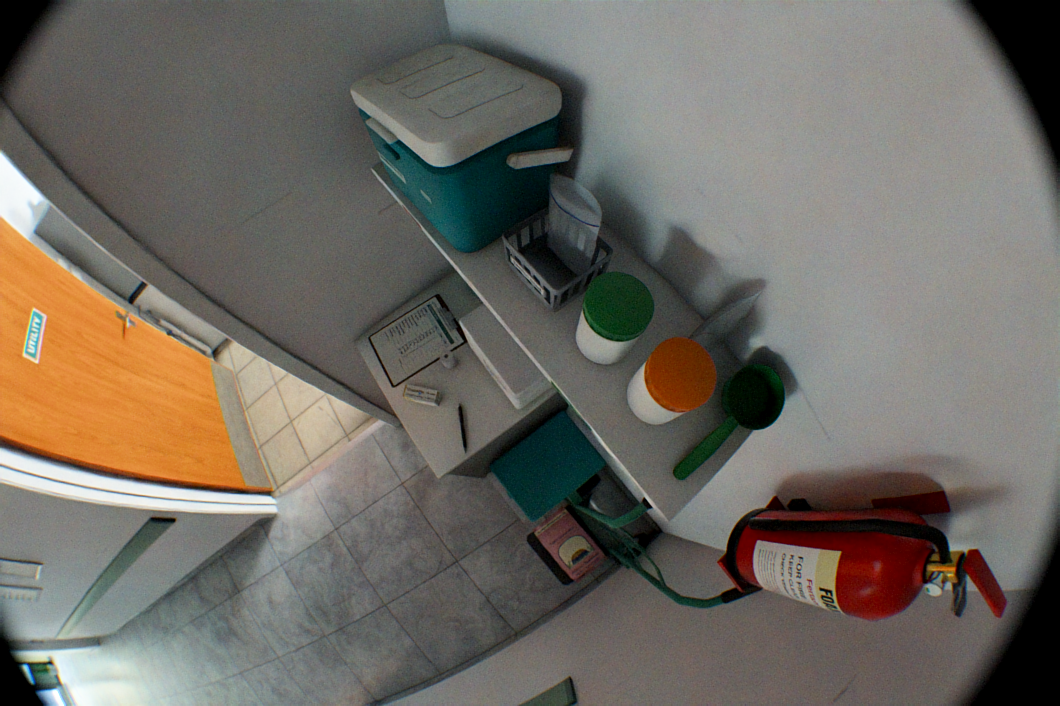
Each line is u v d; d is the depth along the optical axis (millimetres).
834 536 279
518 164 419
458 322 1092
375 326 1106
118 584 892
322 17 338
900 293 187
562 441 1227
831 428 347
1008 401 81
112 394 859
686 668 544
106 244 321
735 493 692
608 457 1572
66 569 488
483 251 553
